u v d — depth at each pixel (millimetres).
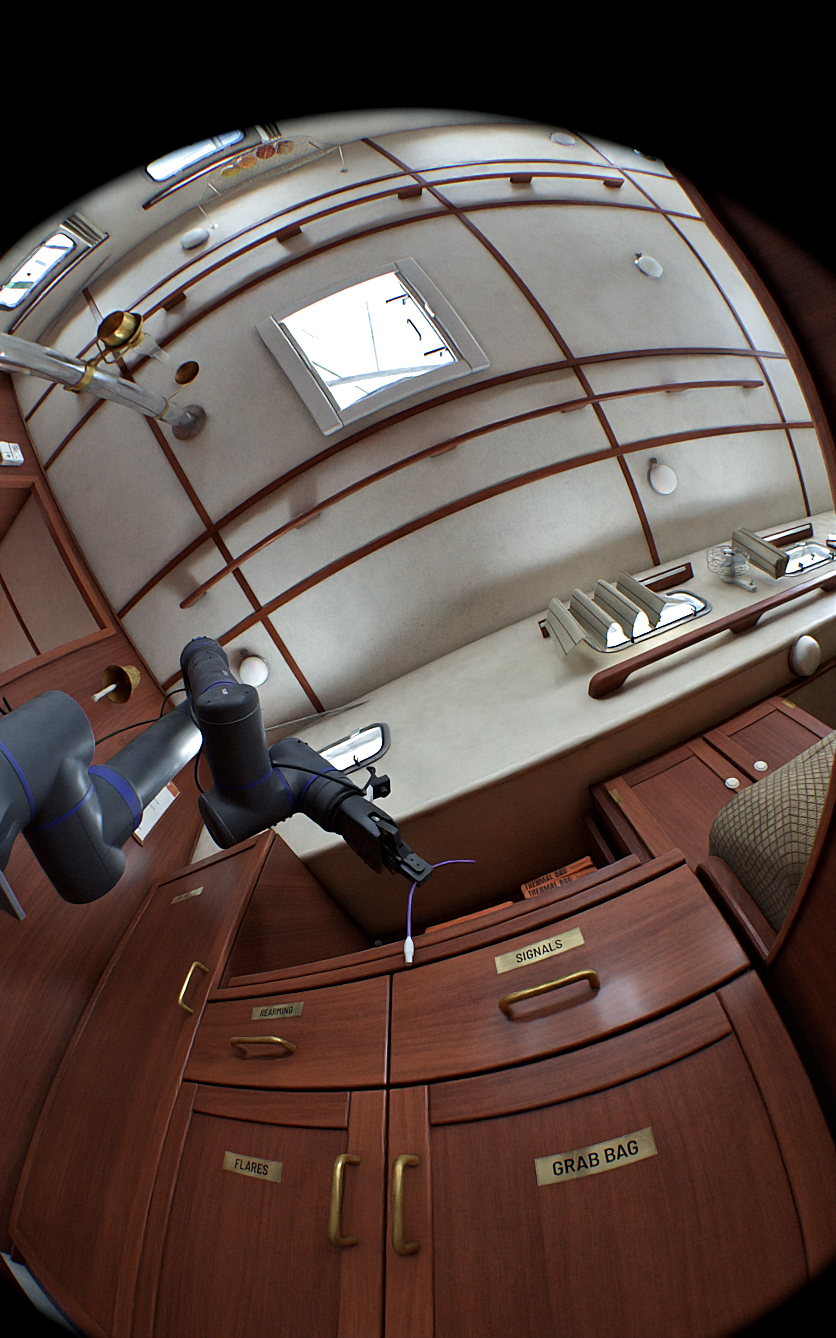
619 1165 164
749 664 711
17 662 1325
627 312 620
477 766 936
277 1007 462
